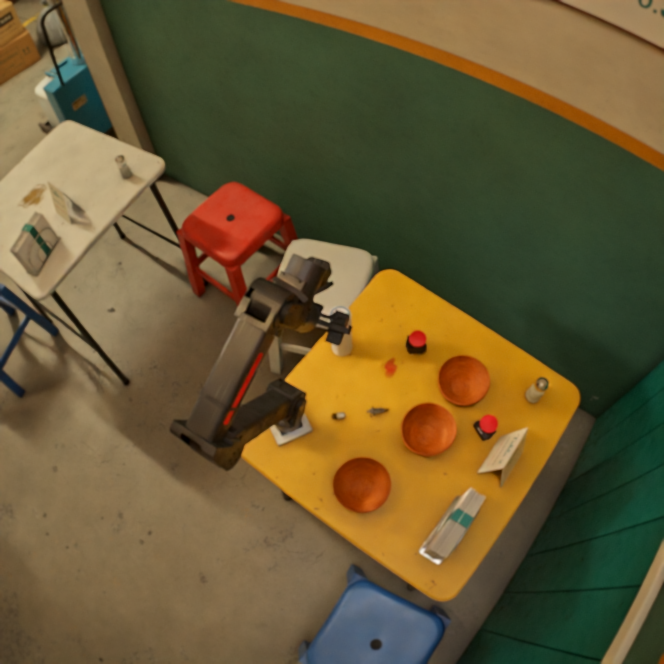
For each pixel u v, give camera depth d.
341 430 1.179
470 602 1.593
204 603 1.627
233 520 1.771
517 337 1.819
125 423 1.954
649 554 0.783
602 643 0.721
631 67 0.834
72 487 1.831
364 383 1.230
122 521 1.770
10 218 1.549
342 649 1.170
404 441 1.106
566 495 1.641
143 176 1.585
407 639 1.175
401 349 1.266
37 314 2.007
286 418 1.063
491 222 1.462
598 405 1.801
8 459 1.884
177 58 1.711
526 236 1.413
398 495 1.103
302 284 0.833
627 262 1.229
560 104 1.017
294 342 2.091
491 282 1.677
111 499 1.810
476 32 1.003
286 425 1.107
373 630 1.193
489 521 1.062
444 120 1.272
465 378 1.214
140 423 1.953
